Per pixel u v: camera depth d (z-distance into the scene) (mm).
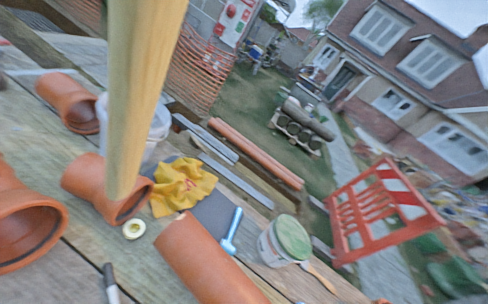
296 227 607
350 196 2143
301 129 3819
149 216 518
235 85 4643
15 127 508
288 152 3311
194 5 4055
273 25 13976
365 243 1603
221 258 402
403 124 10929
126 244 446
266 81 7245
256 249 618
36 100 603
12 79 624
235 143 2444
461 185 10339
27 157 472
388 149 11035
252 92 5000
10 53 848
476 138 8975
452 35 11433
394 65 10244
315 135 3787
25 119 540
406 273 2441
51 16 2851
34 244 349
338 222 2040
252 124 3415
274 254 556
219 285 369
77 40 2456
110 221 404
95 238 424
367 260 2210
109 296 360
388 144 11326
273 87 7050
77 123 609
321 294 622
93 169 424
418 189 4147
